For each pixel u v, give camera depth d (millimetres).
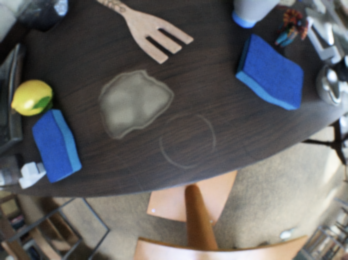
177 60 167
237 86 162
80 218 1149
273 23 151
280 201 971
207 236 456
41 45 190
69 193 185
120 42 173
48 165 158
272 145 158
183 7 165
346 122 262
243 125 162
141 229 1088
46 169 159
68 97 182
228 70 162
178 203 1042
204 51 164
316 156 921
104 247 1137
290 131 155
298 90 127
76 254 1198
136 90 172
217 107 164
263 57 131
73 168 161
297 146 953
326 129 898
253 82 143
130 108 173
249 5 105
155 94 170
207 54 164
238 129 162
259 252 187
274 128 158
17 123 173
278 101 140
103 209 1116
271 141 158
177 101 168
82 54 179
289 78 128
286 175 967
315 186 917
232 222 1018
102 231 1128
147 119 172
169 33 167
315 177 920
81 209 1141
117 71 174
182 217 1041
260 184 994
